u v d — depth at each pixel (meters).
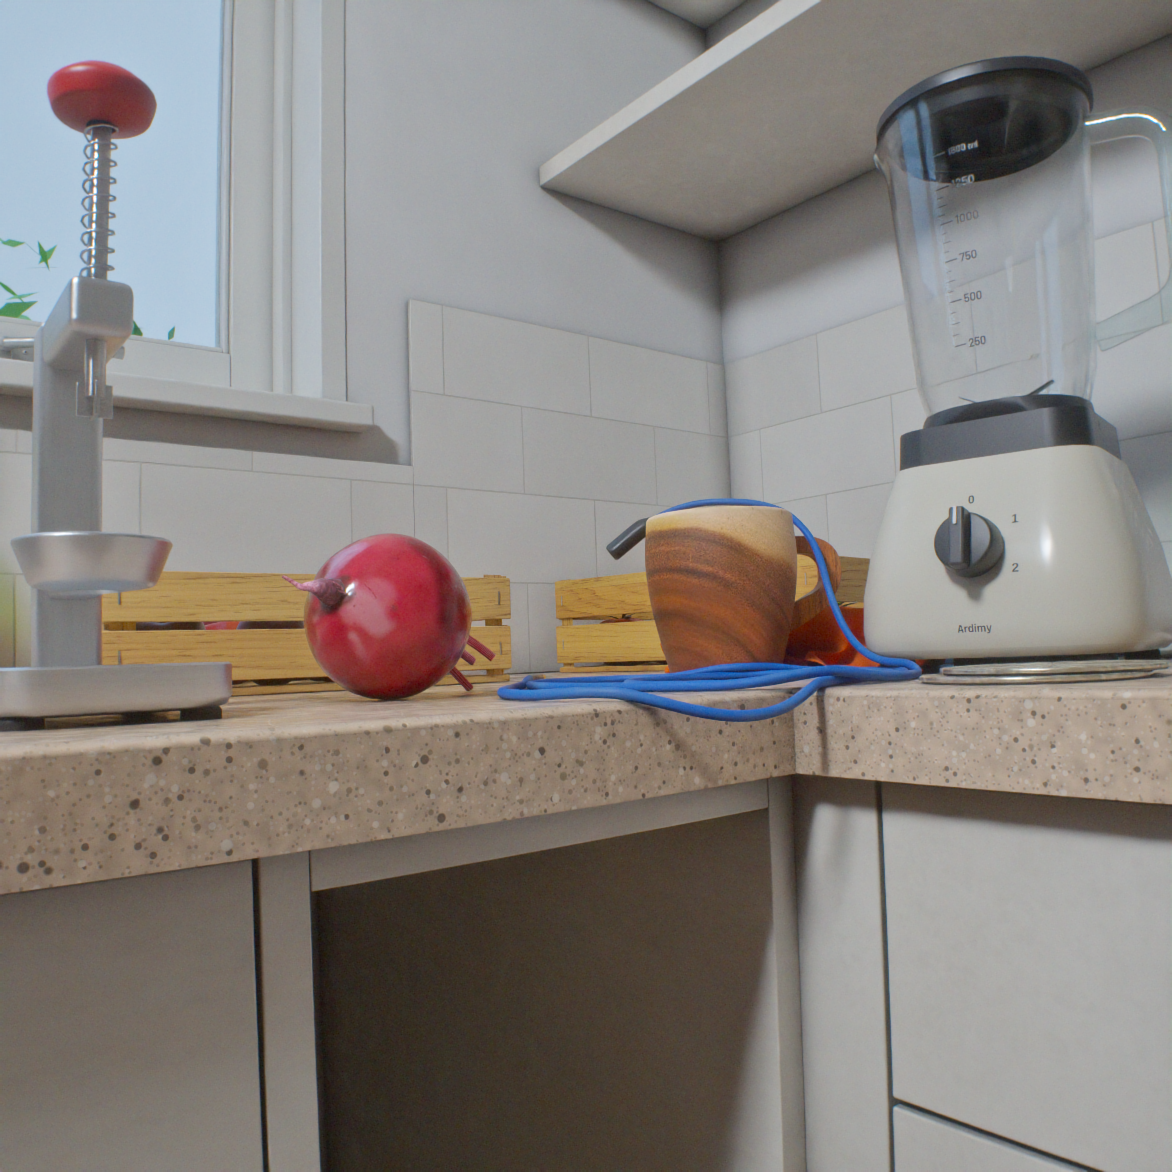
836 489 1.172
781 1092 0.466
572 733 0.383
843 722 0.441
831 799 0.467
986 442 0.582
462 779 0.351
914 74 0.941
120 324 0.392
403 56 1.056
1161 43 0.881
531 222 1.148
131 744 0.286
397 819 0.334
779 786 0.480
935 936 0.421
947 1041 0.415
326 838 0.318
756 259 1.287
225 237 1.031
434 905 0.731
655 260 1.268
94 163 0.400
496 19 1.139
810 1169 0.472
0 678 0.329
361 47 1.025
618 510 1.186
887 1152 0.437
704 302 1.319
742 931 0.487
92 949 0.288
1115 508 0.539
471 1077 0.688
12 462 0.787
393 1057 0.783
